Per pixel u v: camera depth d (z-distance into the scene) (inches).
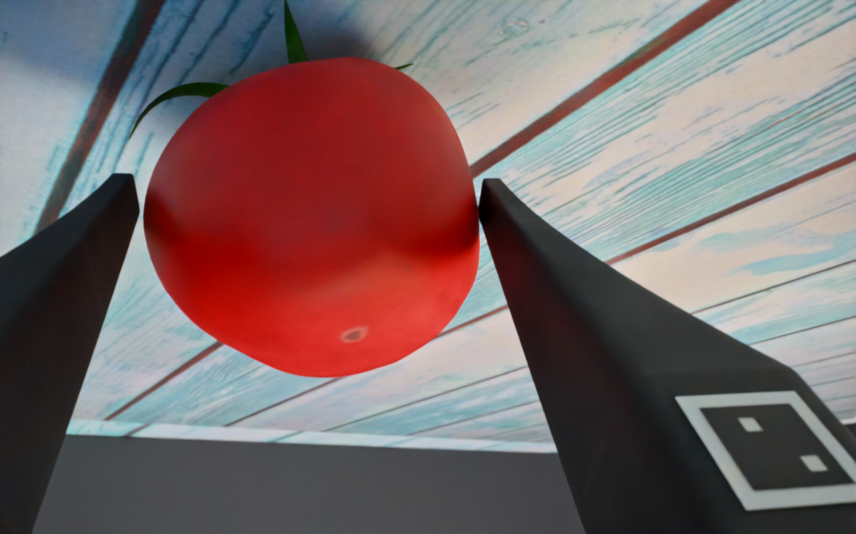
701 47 5.70
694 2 5.21
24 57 5.33
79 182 7.13
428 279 4.40
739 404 2.65
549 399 3.69
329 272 4.03
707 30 5.51
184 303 4.39
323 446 26.56
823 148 7.40
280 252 3.97
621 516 2.83
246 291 4.06
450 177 4.51
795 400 2.70
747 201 8.51
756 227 9.28
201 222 4.06
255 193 3.98
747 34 5.59
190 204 4.11
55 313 3.26
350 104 4.19
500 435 27.02
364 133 4.11
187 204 4.13
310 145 4.05
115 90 5.77
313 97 4.21
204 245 4.05
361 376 16.10
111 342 12.43
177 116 6.16
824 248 10.17
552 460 34.22
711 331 3.14
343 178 3.99
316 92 4.23
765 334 14.70
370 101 4.25
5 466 2.72
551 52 5.65
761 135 7.07
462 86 6.00
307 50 5.45
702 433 2.50
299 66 4.48
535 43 5.53
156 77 5.65
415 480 28.69
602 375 3.01
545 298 3.74
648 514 2.60
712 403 2.64
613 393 2.90
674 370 2.81
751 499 2.26
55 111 5.99
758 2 5.25
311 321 4.18
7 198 7.36
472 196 4.89
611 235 9.23
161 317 11.29
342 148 4.04
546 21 5.30
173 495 22.53
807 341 15.53
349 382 16.62
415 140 4.28
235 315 4.18
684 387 2.72
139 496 21.88
